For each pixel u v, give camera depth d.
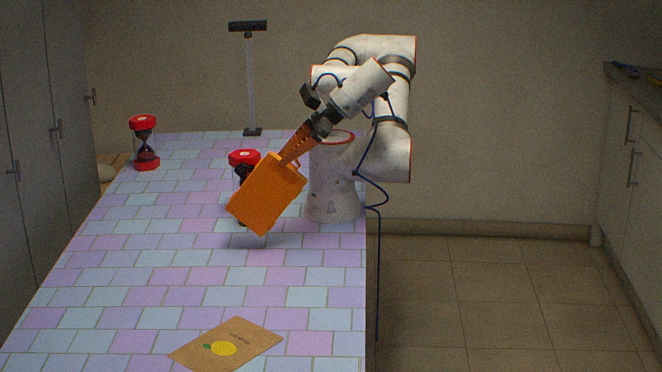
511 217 3.537
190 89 3.243
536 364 2.770
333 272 1.784
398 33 3.058
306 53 3.131
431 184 3.465
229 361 1.507
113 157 3.315
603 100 3.162
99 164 3.085
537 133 3.284
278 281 1.754
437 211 3.542
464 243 3.530
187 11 3.028
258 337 1.572
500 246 3.508
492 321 3.000
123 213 2.077
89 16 3.035
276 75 3.195
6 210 1.743
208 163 2.358
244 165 1.899
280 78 3.203
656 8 2.865
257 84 3.222
